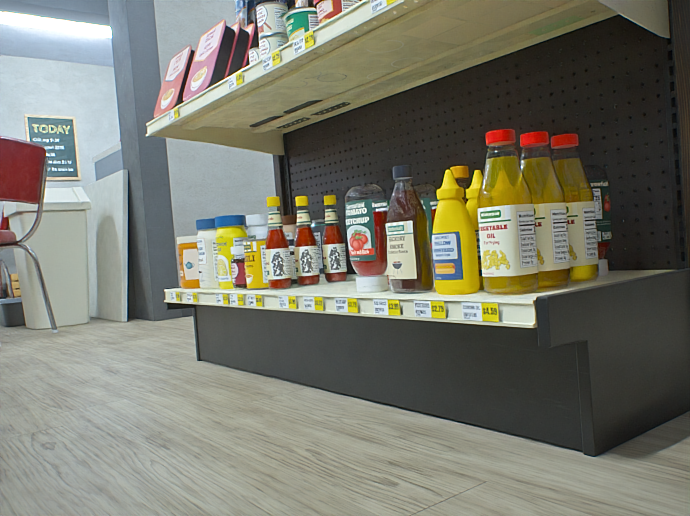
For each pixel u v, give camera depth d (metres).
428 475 0.800
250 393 1.339
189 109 1.486
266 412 1.172
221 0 3.298
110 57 7.503
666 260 1.062
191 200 3.171
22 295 3.221
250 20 1.791
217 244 1.528
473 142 1.373
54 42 6.851
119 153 3.265
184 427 1.114
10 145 2.633
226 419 1.145
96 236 3.481
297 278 1.403
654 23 0.992
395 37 1.149
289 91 1.484
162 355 1.956
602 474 0.759
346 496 0.754
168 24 3.119
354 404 1.179
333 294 1.106
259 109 1.650
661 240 1.066
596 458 0.812
